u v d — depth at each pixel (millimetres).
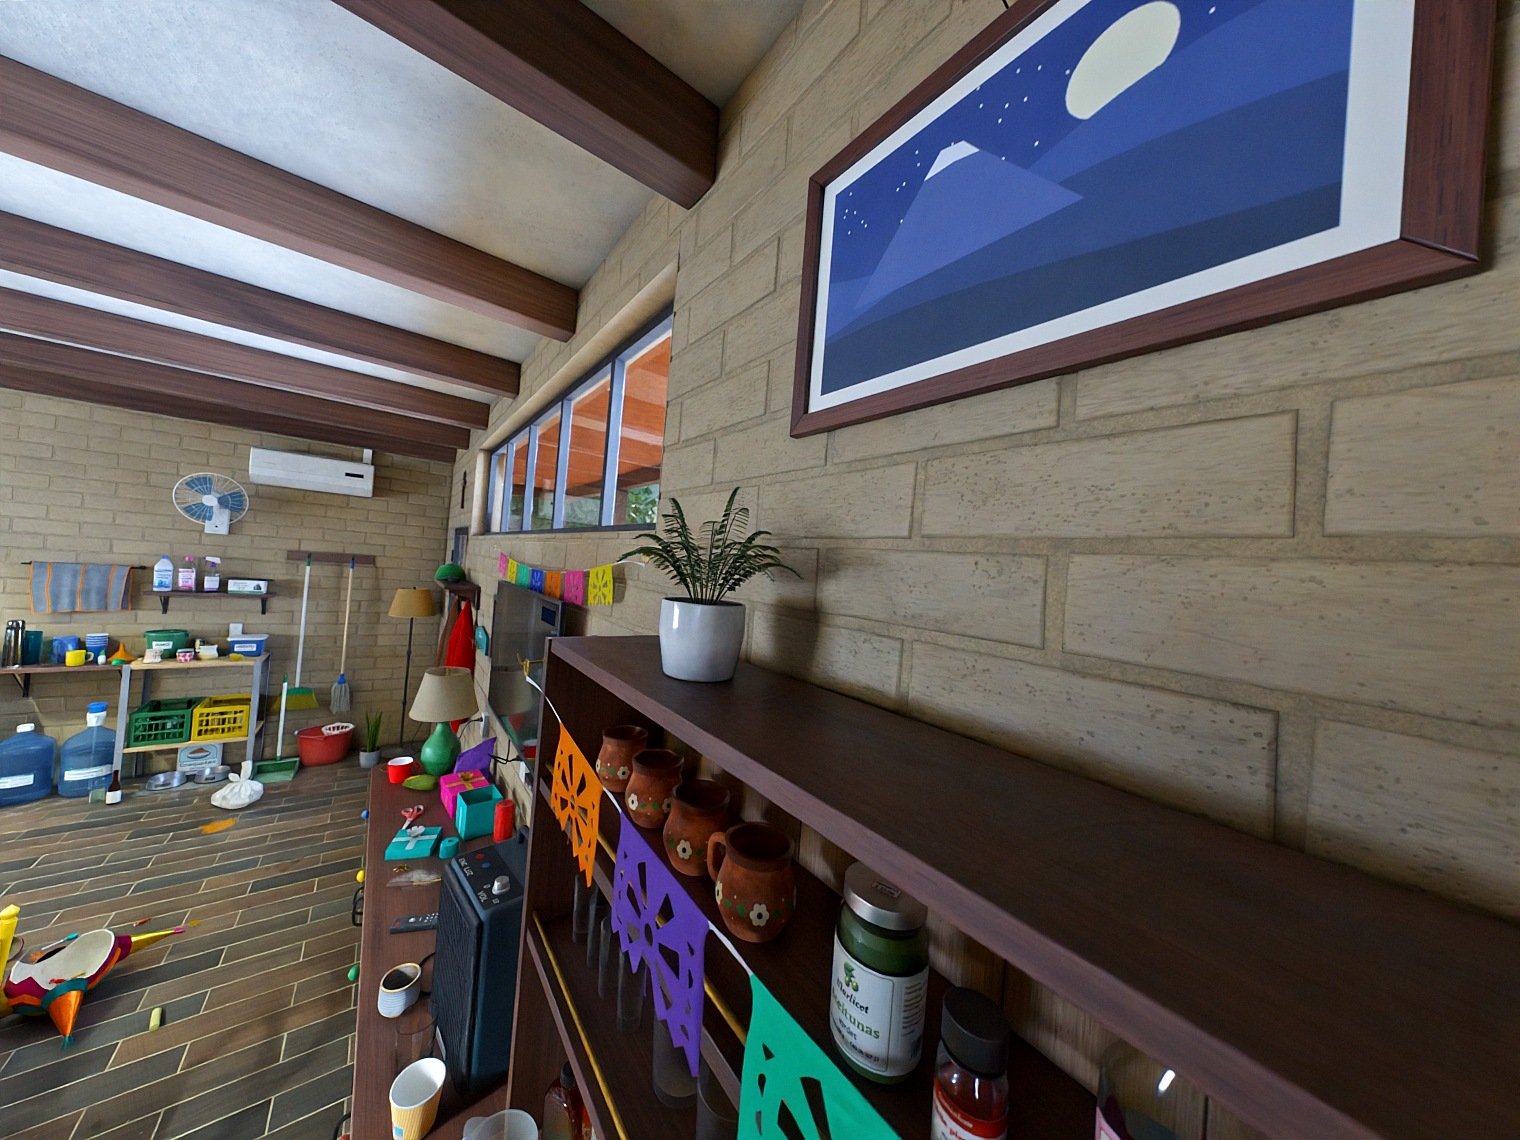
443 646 3410
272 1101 1669
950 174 555
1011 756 443
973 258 525
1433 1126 147
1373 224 308
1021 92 496
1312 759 320
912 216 593
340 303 2007
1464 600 279
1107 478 422
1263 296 339
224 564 3945
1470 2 280
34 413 3369
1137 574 401
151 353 2357
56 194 1466
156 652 3510
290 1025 1930
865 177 660
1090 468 432
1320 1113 151
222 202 1222
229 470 3942
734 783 786
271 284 1898
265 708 4103
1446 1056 171
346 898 2629
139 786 3560
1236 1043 169
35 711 3419
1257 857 298
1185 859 289
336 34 929
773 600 767
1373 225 308
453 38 764
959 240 540
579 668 725
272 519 4103
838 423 657
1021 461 480
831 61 749
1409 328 301
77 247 1654
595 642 851
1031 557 467
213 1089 1690
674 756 769
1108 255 424
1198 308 367
